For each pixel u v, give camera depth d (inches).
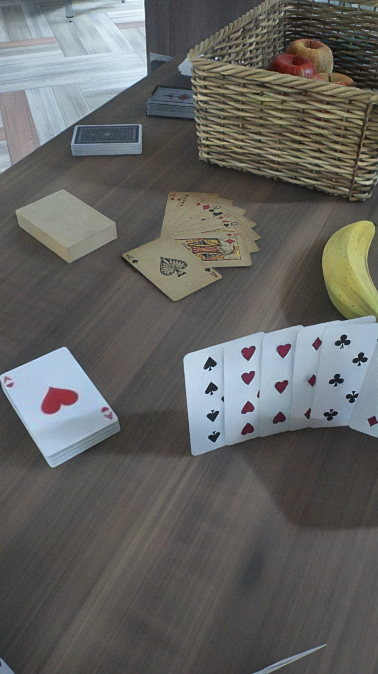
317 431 16.02
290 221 23.53
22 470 15.06
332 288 18.90
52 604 12.60
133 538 13.74
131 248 22.11
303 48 30.59
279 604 12.64
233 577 13.08
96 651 11.91
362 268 19.35
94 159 27.22
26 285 20.49
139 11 165.25
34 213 22.50
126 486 14.75
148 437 15.85
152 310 19.58
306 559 13.38
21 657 11.80
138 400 16.78
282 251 22.04
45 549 13.51
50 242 21.69
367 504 14.41
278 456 15.43
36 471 15.04
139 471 15.07
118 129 28.32
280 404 15.32
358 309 18.03
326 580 13.03
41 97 119.32
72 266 21.29
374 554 13.47
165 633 12.19
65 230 21.66
